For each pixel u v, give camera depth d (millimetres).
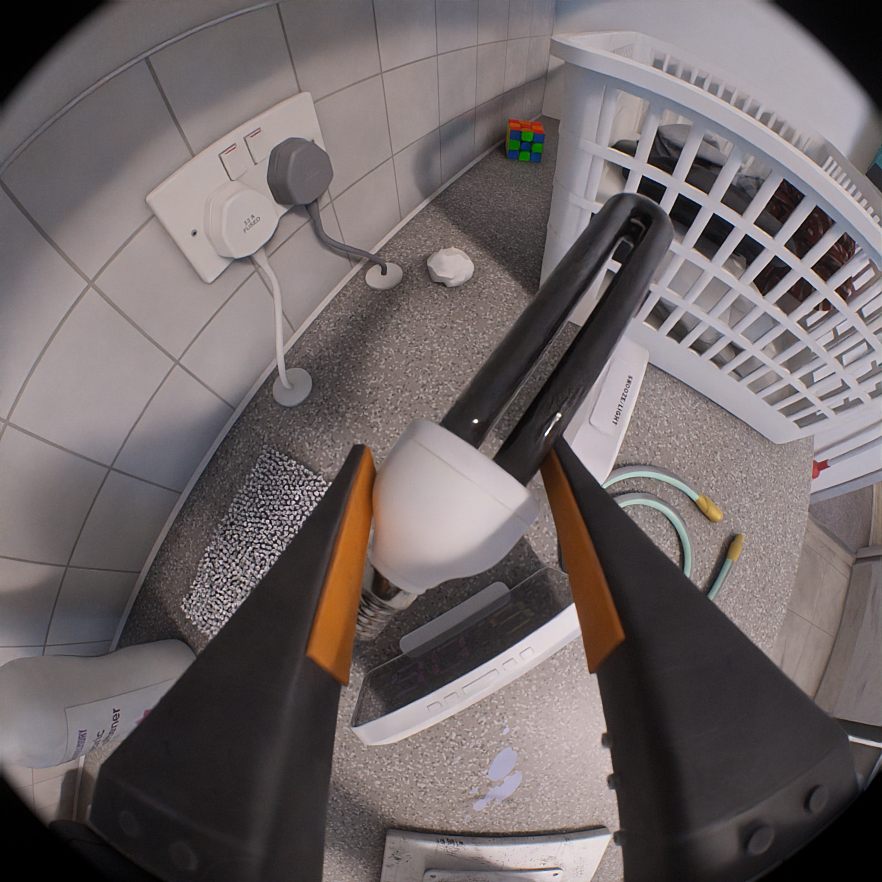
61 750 68
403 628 252
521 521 79
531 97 457
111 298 147
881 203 114
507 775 205
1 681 55
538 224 394
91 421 167
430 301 352
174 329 206
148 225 144
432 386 319
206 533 279
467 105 339
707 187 199
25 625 124
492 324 340
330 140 225
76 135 65
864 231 71
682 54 245
